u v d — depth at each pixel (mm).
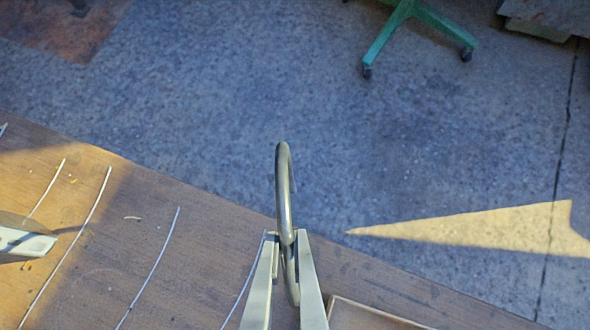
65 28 1522
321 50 1433
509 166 1223
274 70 1406
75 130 1337
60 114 1366
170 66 1431
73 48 1480
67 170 362
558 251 1114
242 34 1478
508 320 296
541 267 1098
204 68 1421
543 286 1078
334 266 318
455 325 297
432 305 303
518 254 1115
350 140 1281
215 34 1483
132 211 343
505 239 1133
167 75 1415
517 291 1075
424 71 1379
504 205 1174
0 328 308
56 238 328
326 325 102
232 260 323
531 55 1389
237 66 1419
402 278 312
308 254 140
